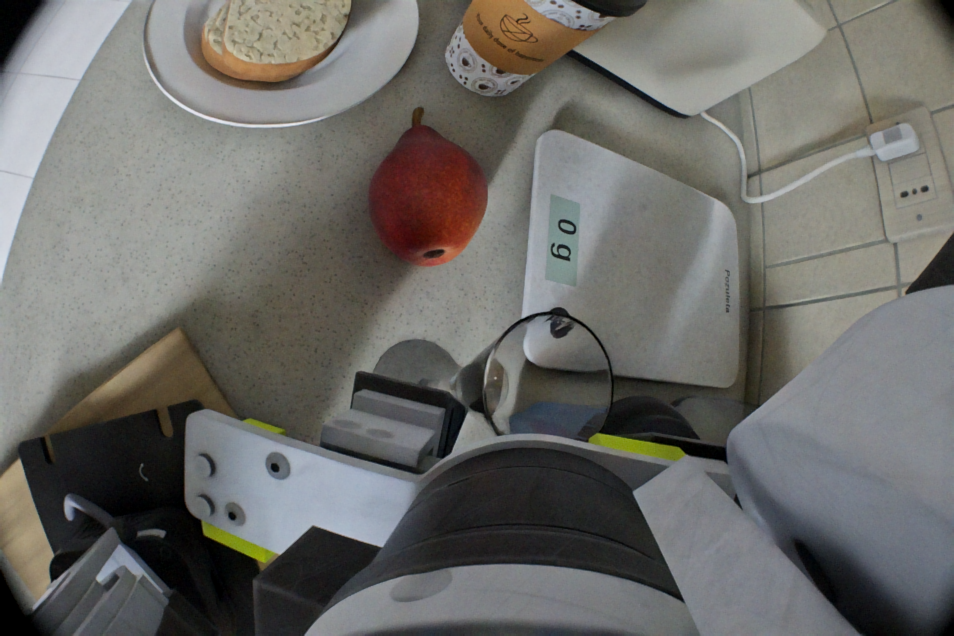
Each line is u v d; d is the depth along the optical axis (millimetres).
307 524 98
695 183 436
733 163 473
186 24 237
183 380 227
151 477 204
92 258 217
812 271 393
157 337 233
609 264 351
